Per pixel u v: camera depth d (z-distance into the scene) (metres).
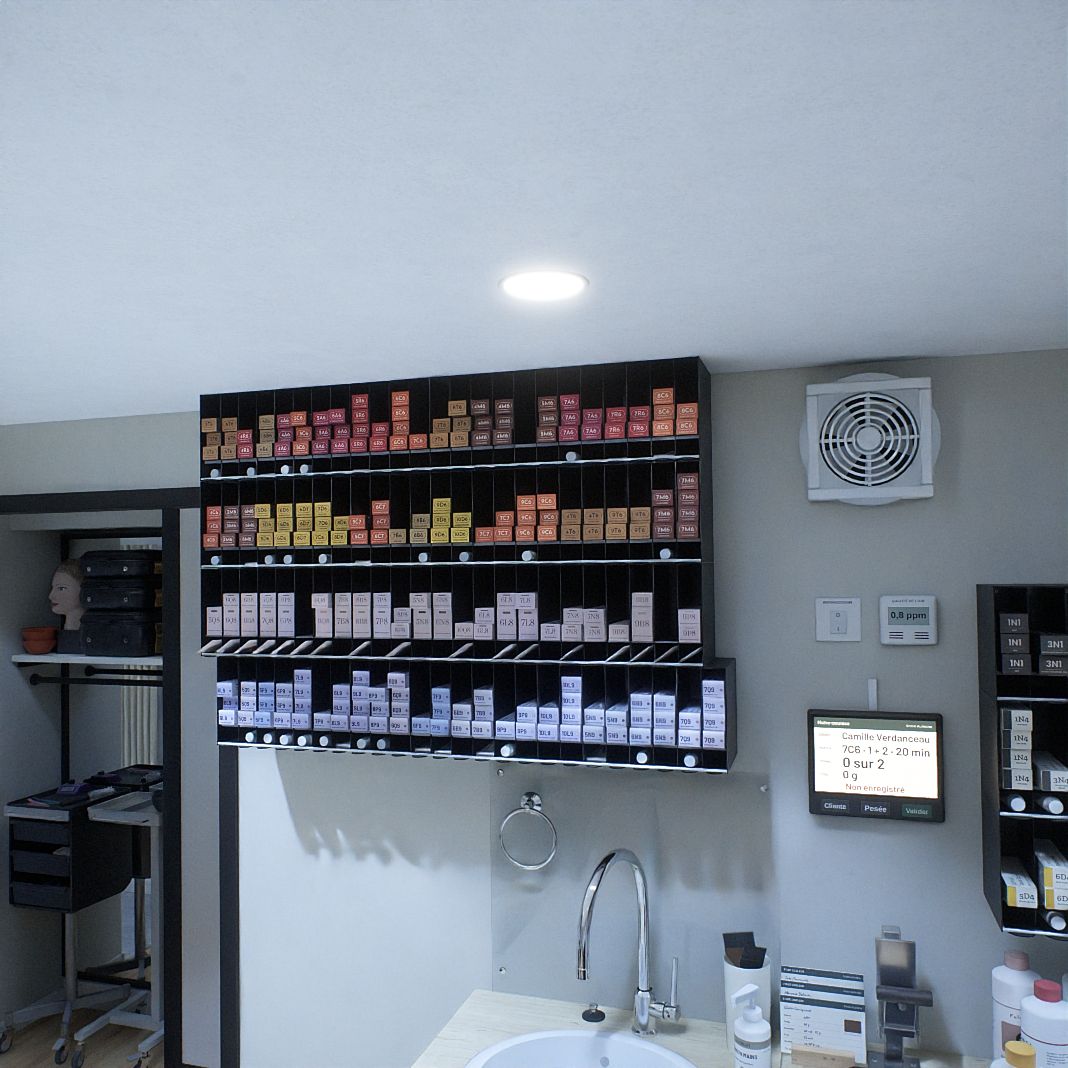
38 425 2.376
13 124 0.776
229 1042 2.158
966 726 1.711
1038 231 1.065
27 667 3.709
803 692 1.798
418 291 1.269
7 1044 3.462
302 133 0.799
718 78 0.716
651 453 1.718
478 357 1.686
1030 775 1.516
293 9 0.620
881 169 0.889
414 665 1.879
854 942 1.763
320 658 1.897
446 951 2.013
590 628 1.737
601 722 1.740
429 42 0.661
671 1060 1.664
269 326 1.446
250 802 2.168
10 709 3.629
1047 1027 1.439
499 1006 1.911
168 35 0.648
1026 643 1.527
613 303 1.342
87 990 3.807
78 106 0.747
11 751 3.629
